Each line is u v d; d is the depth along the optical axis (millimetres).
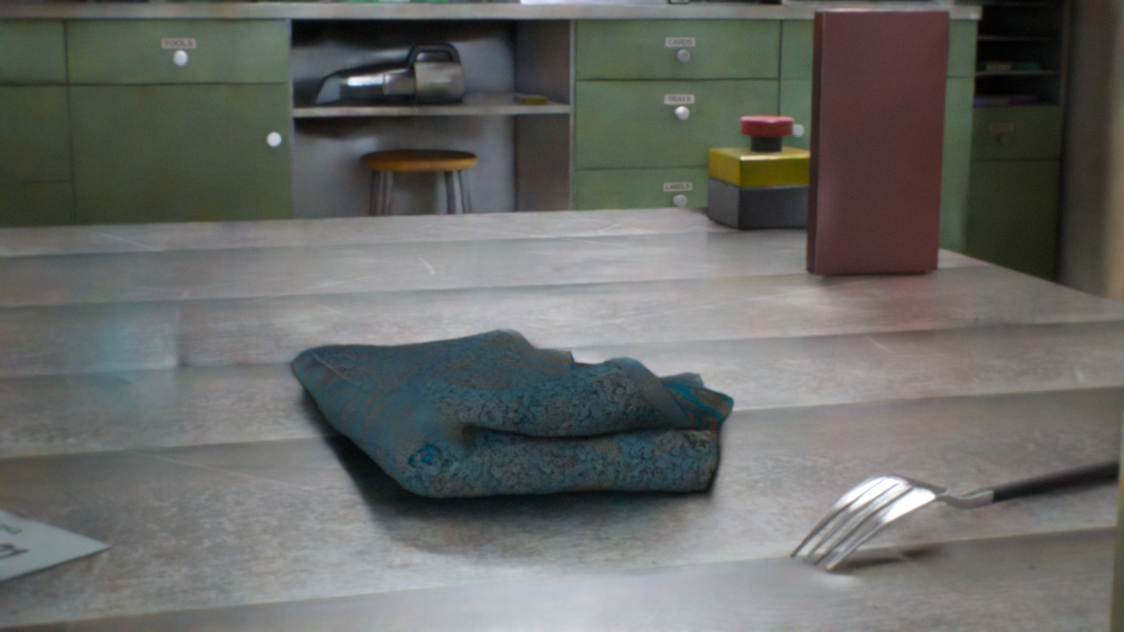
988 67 4710
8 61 3767
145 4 3803
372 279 1010
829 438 654
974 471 610
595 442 575
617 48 4133
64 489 582
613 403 562
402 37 4578
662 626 459
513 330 658
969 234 4753
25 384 736
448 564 507
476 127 4679
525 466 565
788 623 461
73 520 548
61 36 3786
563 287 986
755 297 957
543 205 4449
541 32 4386
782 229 1234
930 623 462
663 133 4205
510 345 641
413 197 4669
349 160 4603
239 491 580
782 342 834
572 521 549
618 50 4134
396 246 1142
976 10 4346
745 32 4212
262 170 3960
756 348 819
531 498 574
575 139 4151
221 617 464
